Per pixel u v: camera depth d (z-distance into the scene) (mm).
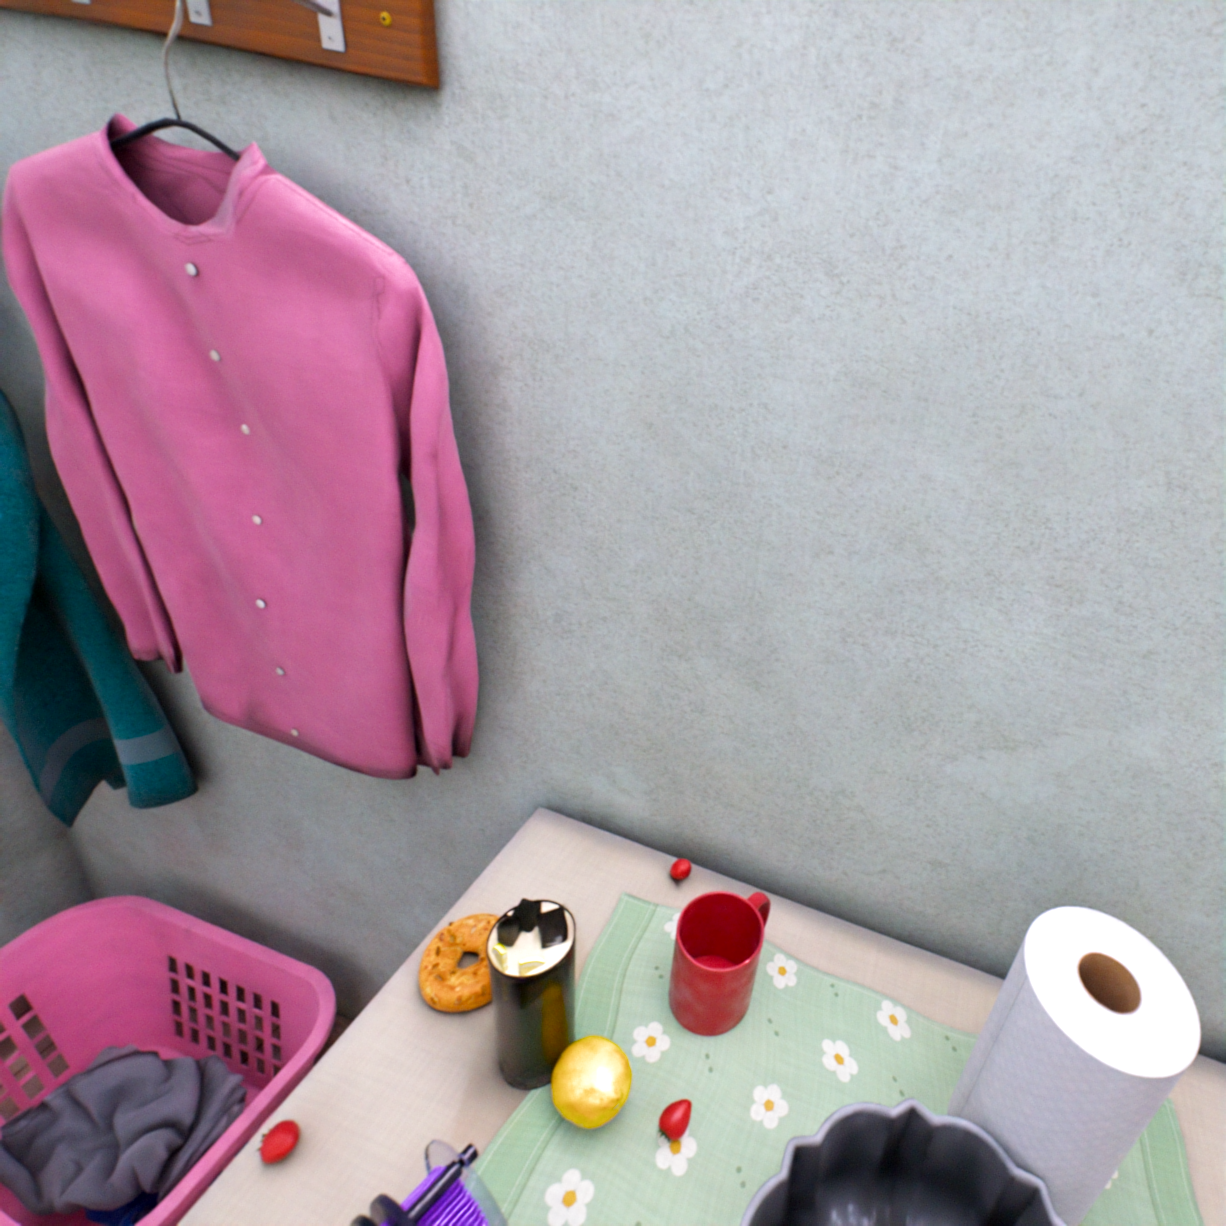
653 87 514
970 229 495
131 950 1183
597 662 752
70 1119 1018
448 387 666
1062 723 630
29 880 1213
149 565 792
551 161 556
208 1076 1094
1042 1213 504
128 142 593
